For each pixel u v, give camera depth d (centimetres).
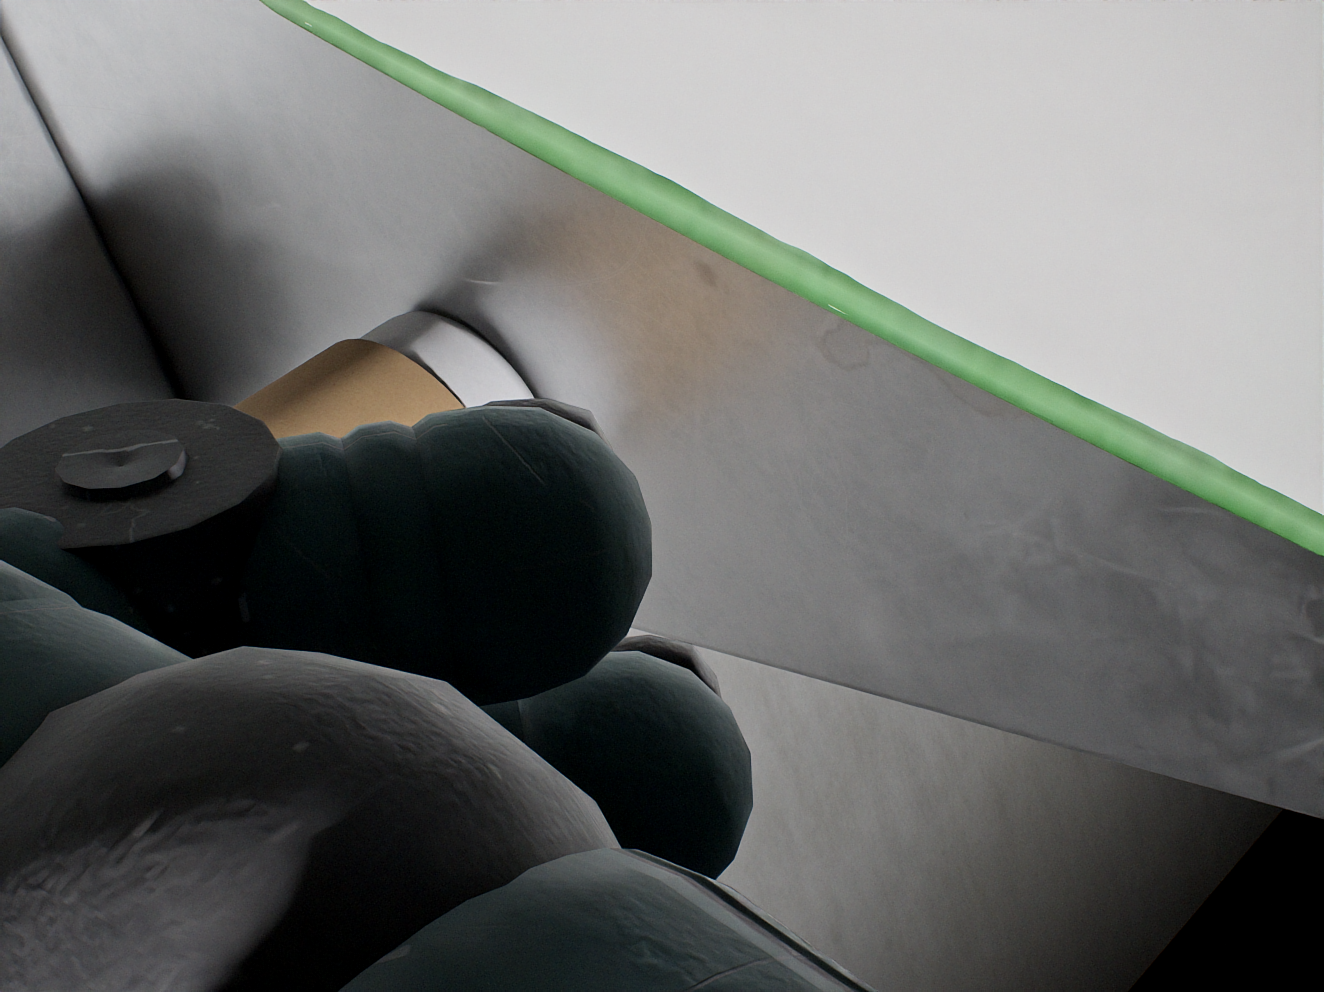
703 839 15.2
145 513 13.6
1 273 64.7
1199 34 40.7
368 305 60.6
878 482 52.6
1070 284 43.7
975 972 94.2
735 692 84.8
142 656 9.0
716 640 59.4
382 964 7.6
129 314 67.0
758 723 85.7
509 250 56.0
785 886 87.5
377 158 57.1
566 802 8.5
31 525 13.5
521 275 56.2
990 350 45.2
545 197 54.2
